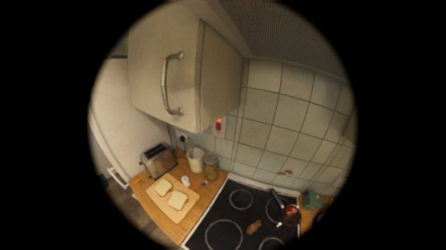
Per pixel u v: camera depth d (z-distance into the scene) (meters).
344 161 0.254
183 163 0.722
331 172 0.310
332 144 0.284
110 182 0.828
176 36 0.138
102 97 0.250
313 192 0.359
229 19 0.102
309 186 0.411
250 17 0.089
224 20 0.106
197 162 0.599
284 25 0.085
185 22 0.117
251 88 0.406
